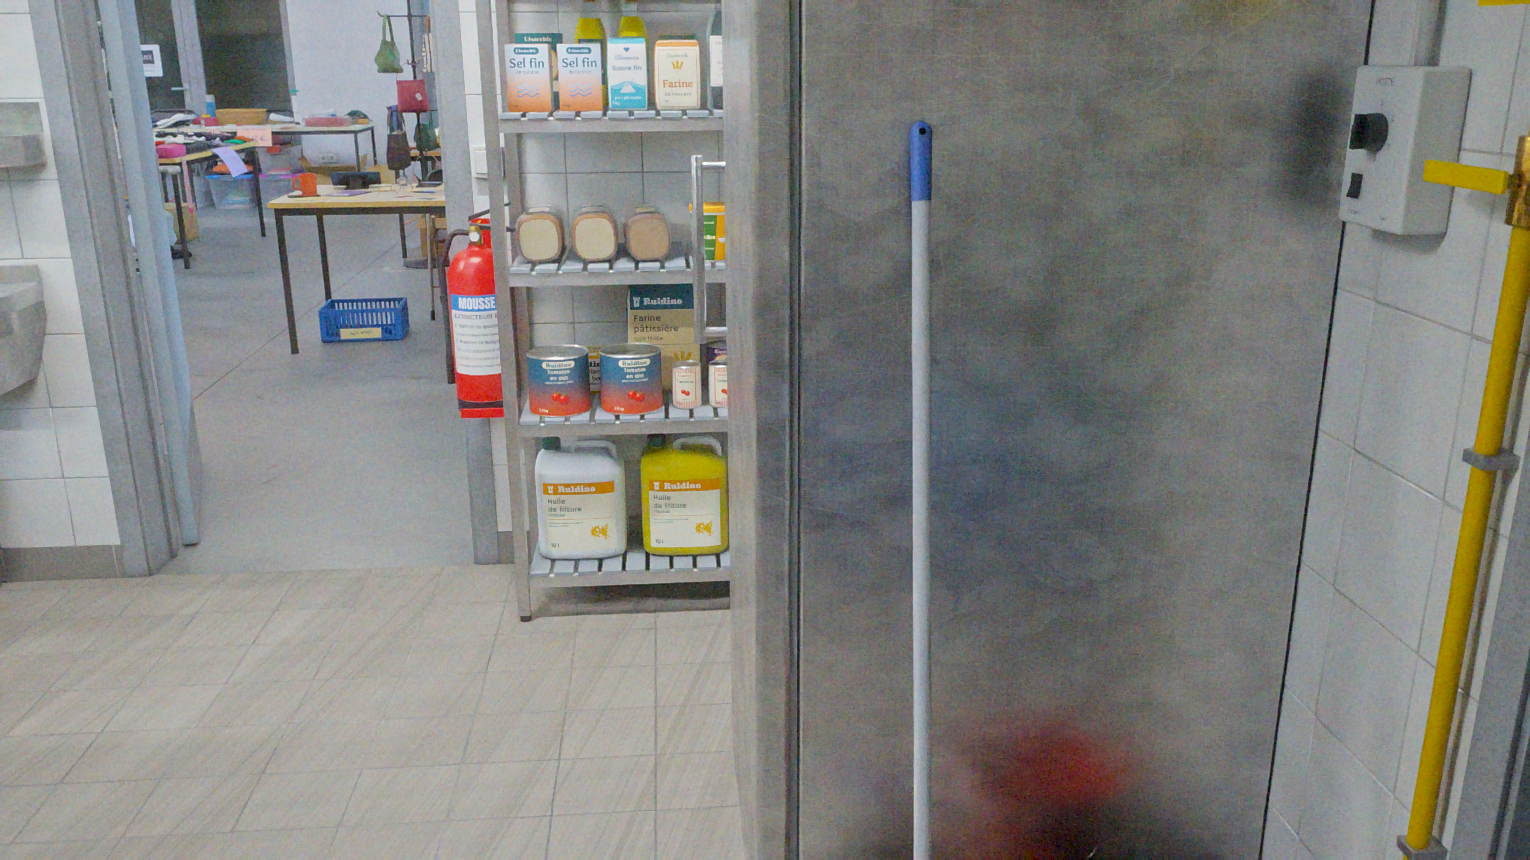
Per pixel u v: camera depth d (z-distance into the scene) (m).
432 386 5.563
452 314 3.277
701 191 2.238
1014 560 1.794
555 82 3.134
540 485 3.255
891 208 1.628
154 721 2.800
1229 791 1.944
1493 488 1.376
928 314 1.610
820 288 1.651
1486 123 1.398
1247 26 1.597
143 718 2.813
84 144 3.219
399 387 5.549
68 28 3.149
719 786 2.545
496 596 3.430
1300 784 1.861
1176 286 1.692
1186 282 1.692
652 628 3.239
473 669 3.028
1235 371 1.736
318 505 4.122
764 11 1.542
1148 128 1.625
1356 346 1.676
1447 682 1.444
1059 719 1.879
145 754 2.669
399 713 2.829
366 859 2.321
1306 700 1.837
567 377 3.115
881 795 1.892
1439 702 1.455
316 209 5.959
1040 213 1.646
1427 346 1.519
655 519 3.299
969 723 1.868
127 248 3.432
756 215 1.617
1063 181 1.636
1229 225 1.673
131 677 2.996
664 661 3.063
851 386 1.695
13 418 3.403
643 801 2.496
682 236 3.410
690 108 2.978
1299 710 1.858
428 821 2.434
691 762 2.631
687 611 3.334
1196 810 1.949
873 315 1.668
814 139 1.593
